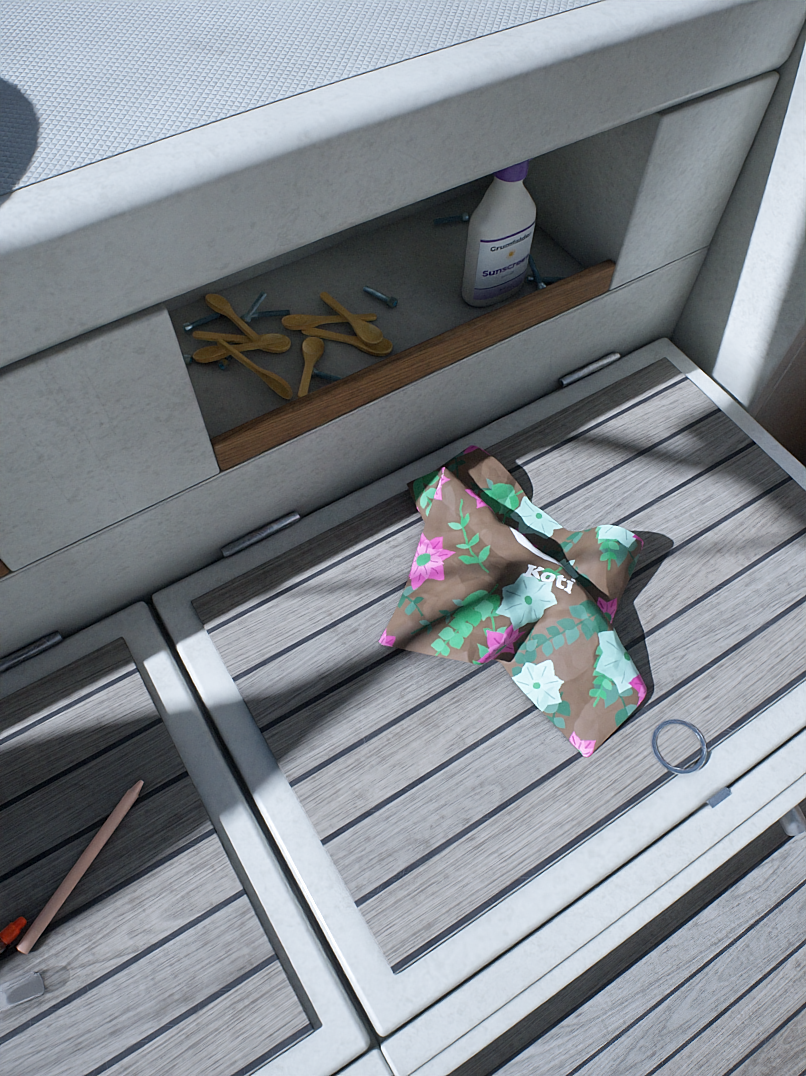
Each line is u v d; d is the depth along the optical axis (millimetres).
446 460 777
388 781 609
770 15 565
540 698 635
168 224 431
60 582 623
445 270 759
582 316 754
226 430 655
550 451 777
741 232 745
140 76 459
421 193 518
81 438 518
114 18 496
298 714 637
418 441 766
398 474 768
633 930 556
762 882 984
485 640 624
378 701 643
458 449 784
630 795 605
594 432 790
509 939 558
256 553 721
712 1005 912
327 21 494
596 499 748
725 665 661
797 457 1157
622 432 790
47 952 543
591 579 664
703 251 787
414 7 505
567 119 537
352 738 627
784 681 654
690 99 597
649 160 624
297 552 715
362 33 486
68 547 596
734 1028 899
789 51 610
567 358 802
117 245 423
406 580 701
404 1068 511
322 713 637
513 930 560
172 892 566
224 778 615
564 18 502
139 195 411
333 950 557
